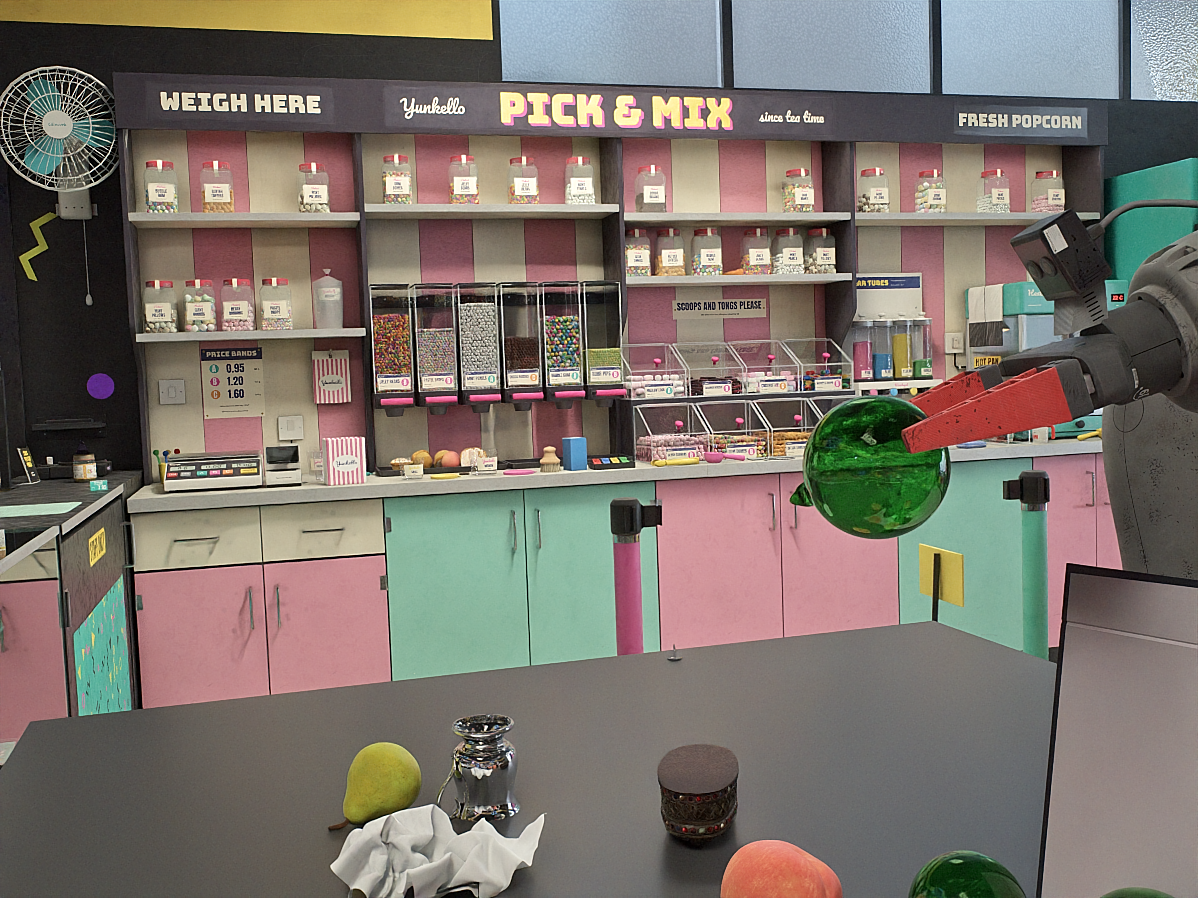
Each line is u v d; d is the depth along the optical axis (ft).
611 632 13.369
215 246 13.701
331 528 12.476
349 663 12.608
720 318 15.405
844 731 4.304
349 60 14.023
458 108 13.469
